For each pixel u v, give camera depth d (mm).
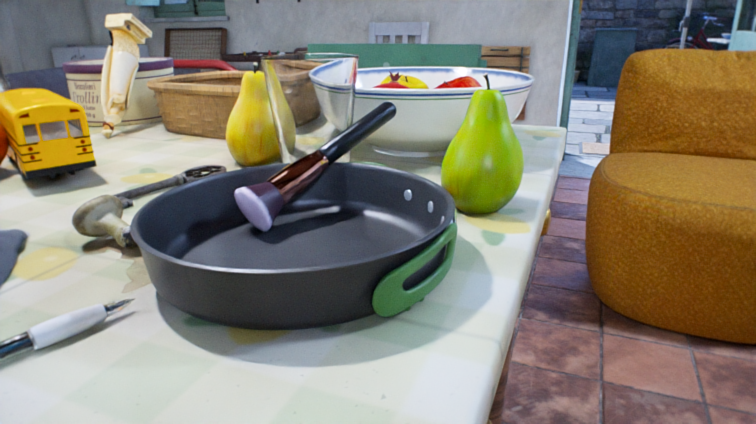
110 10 4159
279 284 241
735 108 1678
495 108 397
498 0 3034
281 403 213
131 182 516
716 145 1743
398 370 232
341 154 414
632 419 1245
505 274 318
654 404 1293
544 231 544
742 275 1393
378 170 405
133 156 619
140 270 330
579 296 1807
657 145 1833
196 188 375
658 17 7495
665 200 1444
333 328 265
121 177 534
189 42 3923
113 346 251
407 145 565
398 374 229
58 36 4070
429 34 3255
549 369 1435
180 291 260
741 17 2826
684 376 1391
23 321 273
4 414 207
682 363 1444
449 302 288
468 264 332
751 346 1513
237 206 405
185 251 353
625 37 7197
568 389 1352
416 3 3221
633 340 1554
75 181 522
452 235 290
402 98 505
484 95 399
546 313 1707
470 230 386
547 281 1915
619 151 1918
